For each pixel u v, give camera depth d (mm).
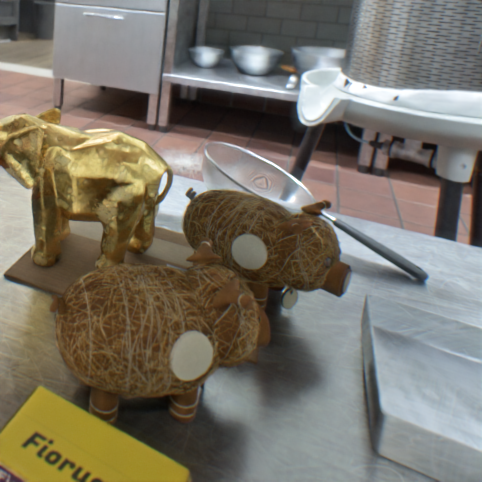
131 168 596
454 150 922
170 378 406
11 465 325
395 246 747
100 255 631
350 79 1105
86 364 408
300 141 2081
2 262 648
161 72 2051
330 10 2280
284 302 577
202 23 2446
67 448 338
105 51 2109
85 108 2382
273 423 440
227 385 477
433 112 978
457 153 920
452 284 662
